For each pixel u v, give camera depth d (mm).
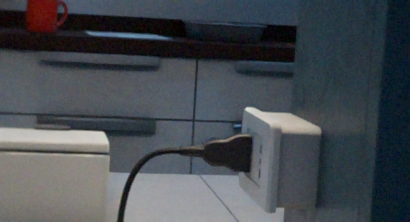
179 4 2832
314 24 838
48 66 2366
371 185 678
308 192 810
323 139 798
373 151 676
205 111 2444
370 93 687
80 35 2407
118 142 2418
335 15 778
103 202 982
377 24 678
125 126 2386
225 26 2497
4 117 2365
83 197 978
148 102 2418
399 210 681
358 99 713
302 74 871
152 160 2438
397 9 662
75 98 2387
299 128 804
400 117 672
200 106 2440
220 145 864
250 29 2509
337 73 767
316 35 831
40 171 968
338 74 764
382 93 668
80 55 2346
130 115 2414
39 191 970
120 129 2385
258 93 2460
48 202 973
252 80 2453
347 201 729
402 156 676
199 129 2448
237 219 1132
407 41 666
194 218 1124
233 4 2858
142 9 2817
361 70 709
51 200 973
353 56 729
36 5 2407
